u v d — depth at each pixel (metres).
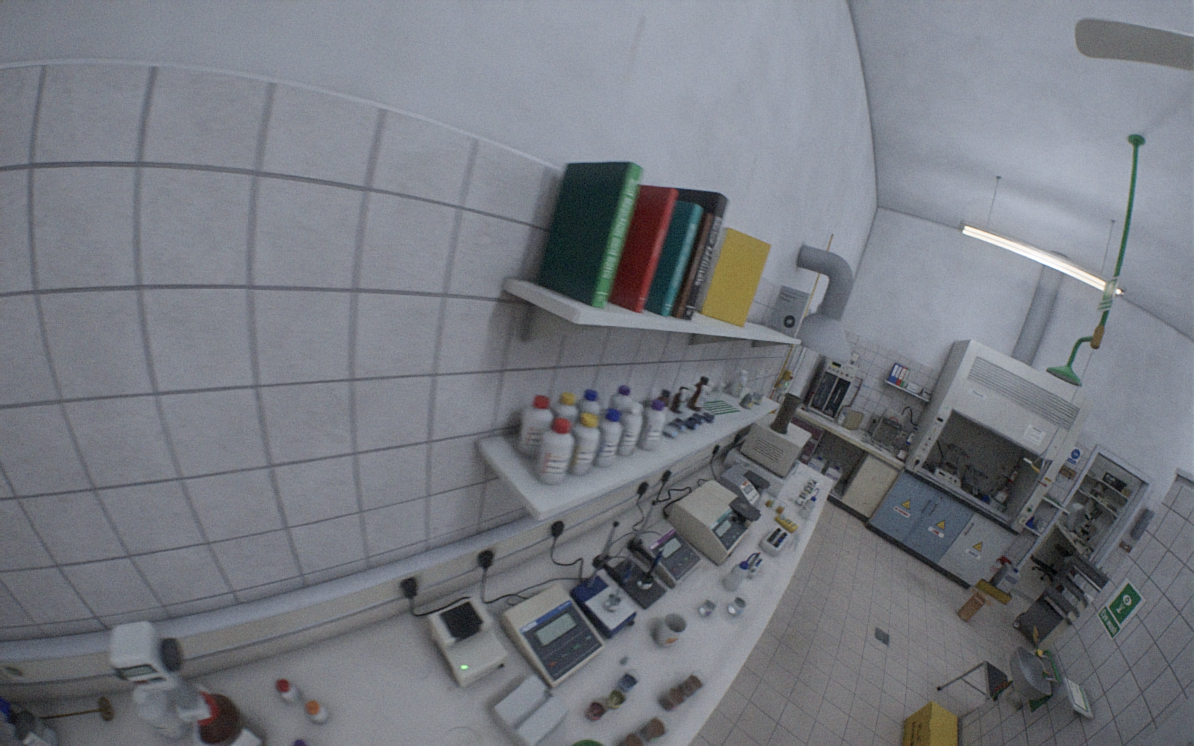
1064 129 0.824
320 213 0.371
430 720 0.549
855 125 1.760
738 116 0.884
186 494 0.346
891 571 2.630
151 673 0.180
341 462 0.536
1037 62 0.636
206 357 0.327
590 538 1.267
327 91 0.304
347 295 0.445
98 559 0.233
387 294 0.488
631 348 0.996
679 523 1.386
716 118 0.823
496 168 0.514
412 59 0.352
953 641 1.780
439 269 0.530
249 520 0.436
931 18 0.863
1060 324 2.101
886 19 1.040
